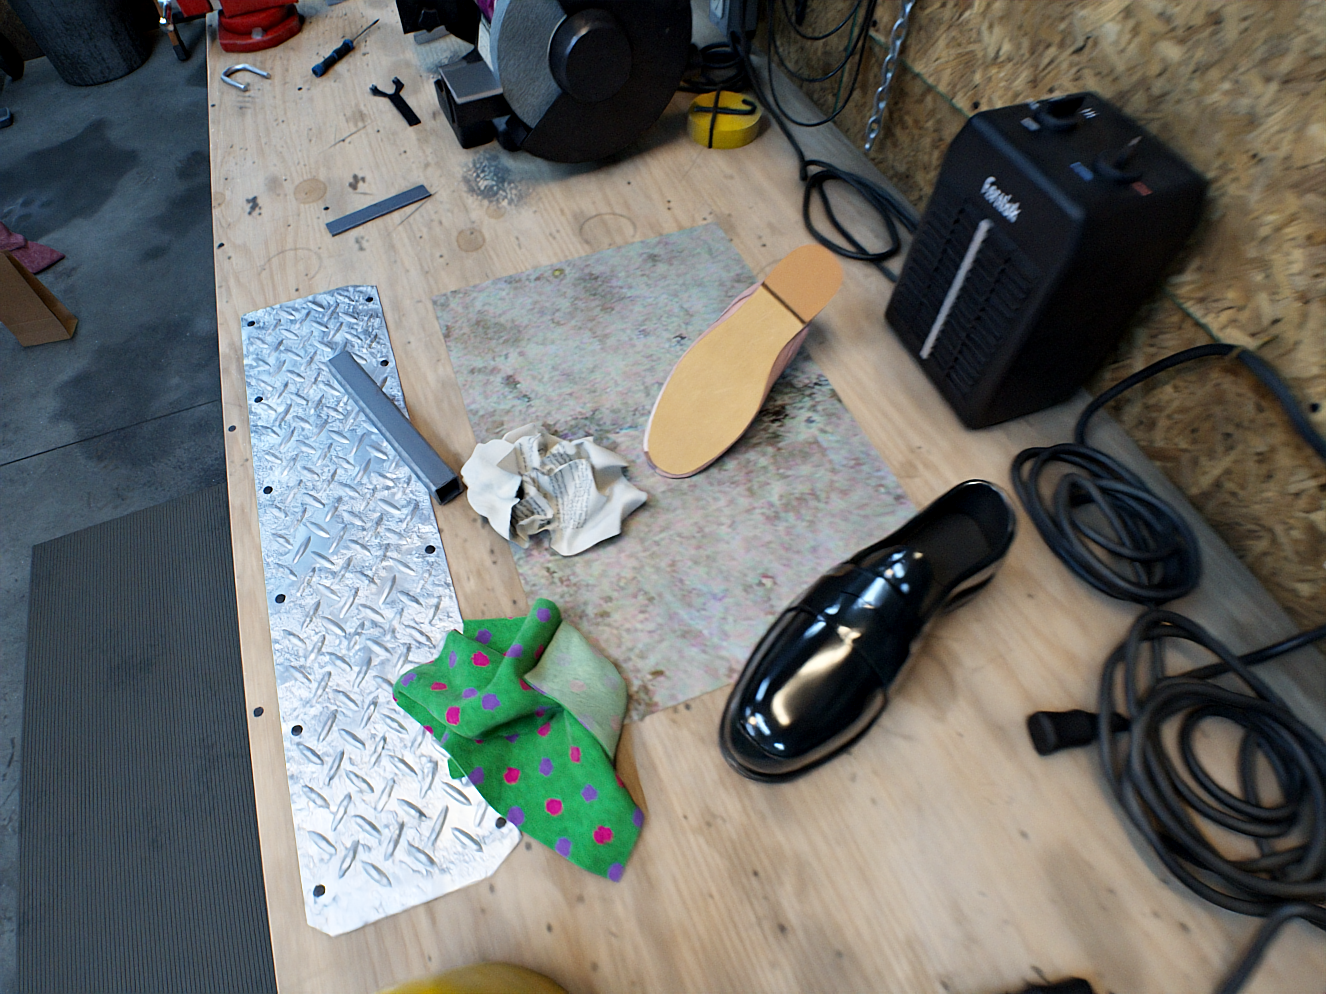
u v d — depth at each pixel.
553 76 0.739
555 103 0.764
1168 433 0.599
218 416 1.780
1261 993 0.409
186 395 1.821
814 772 0.489
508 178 0.861
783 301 0.619
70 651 1.443
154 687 1.401
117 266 2.111
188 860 1.229
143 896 1.197
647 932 0.439
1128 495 0.572
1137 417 0.624
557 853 0.464
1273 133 0.439
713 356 0.612
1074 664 0.525
